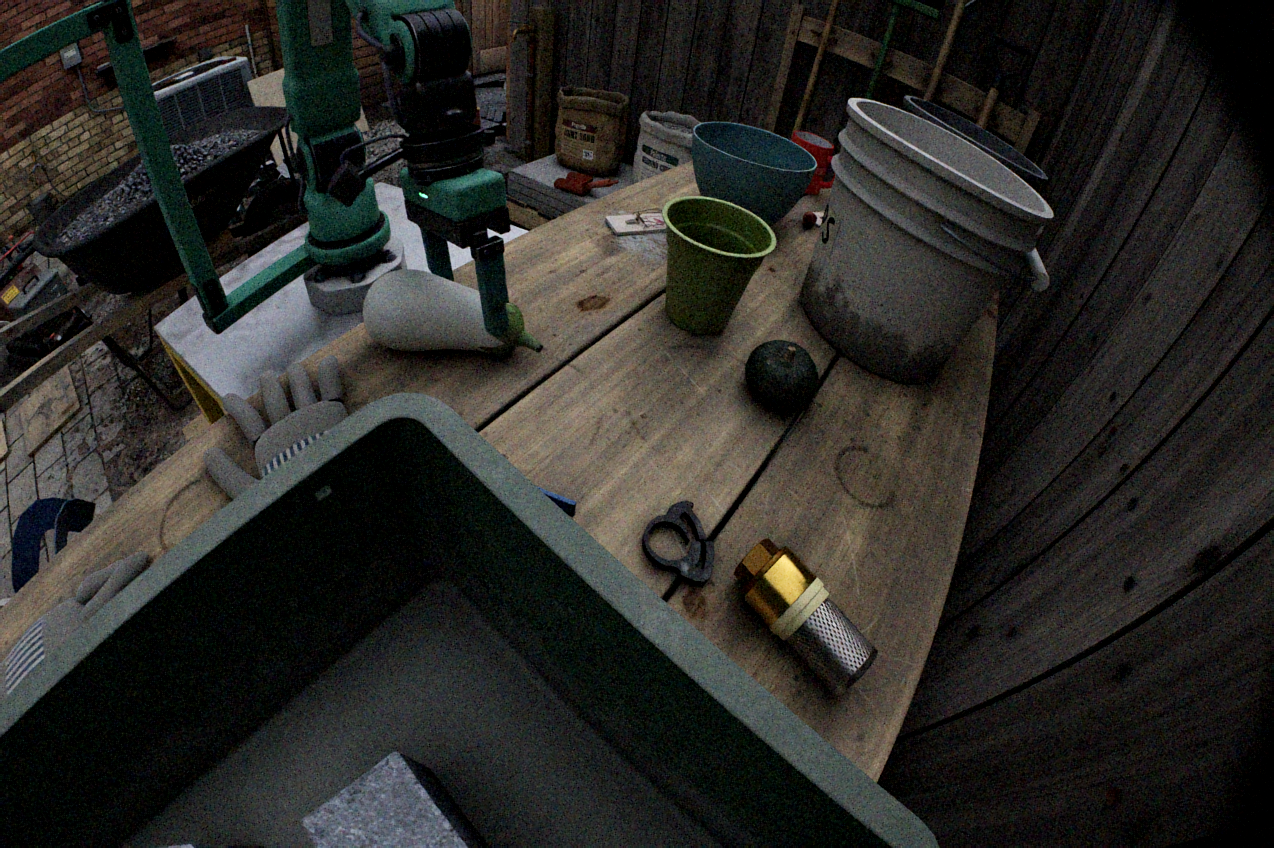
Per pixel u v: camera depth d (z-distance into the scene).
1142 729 0.131
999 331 0.822
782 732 0.161
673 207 0.477
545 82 2.116
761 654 0.327
